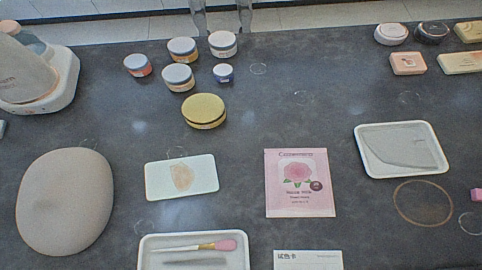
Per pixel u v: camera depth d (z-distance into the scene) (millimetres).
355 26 787
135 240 545
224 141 636
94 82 719
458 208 558
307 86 699
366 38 766
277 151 619
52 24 2021
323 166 600
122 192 589
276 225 552
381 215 556
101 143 641
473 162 601
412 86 692
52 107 656
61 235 500
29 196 523
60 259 533
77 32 1980
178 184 585
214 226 554
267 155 616
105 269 523
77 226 510
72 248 514
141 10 1912
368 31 777
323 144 628
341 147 623
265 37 775
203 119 621
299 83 703
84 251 538
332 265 517
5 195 591
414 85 693
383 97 680
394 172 591
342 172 598
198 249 525
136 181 599
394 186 581
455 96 676
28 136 653
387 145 615
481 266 487
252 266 520
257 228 551
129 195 585
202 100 643
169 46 708
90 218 523
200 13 1621
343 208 564
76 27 2002
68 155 568
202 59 745
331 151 620
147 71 714
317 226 550
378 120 652
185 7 1917
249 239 542
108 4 1849
